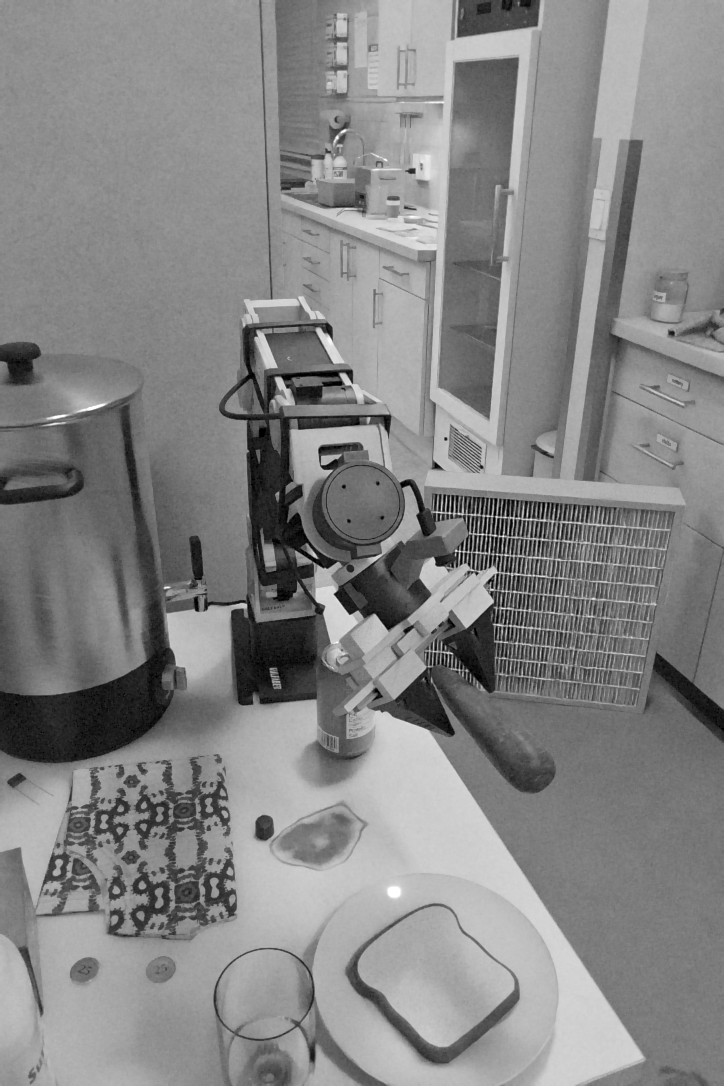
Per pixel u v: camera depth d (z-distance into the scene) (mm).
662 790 1955
